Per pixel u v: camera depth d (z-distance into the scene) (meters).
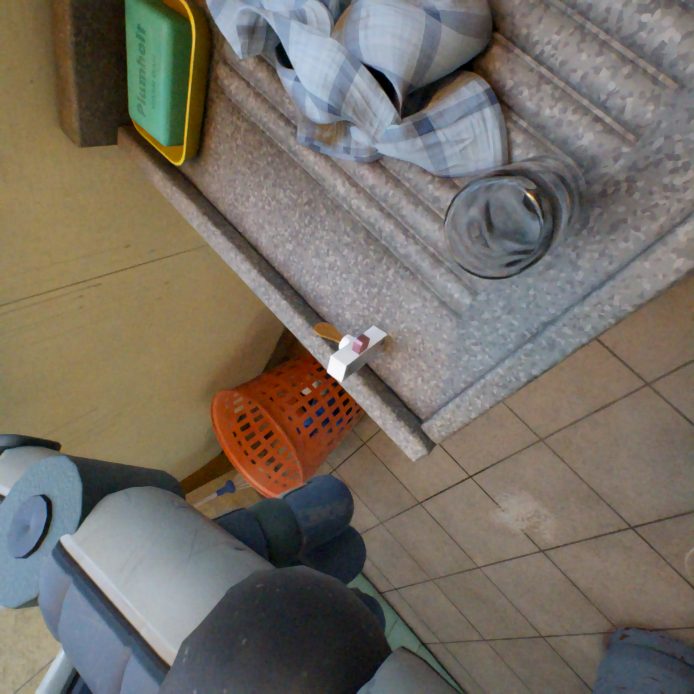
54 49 0.341
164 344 0.857
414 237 0.275
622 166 0.190
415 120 0.209
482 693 1.778
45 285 0.520
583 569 1.160
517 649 1.498
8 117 0.356
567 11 0.181
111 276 0.594
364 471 1.624
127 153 0.407
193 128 0.343
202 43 0.298
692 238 0.176
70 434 0.853
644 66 0.174
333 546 0.097
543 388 1.003
